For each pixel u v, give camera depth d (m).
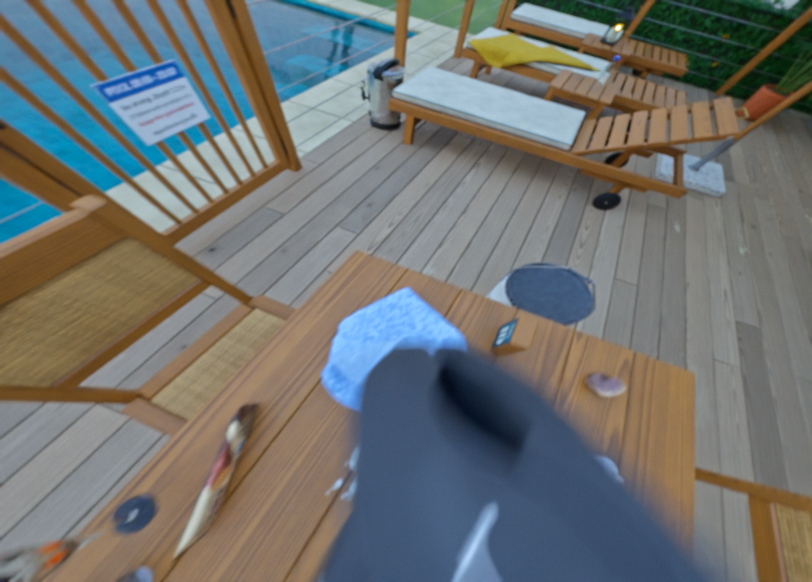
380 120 2.022
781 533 0.526
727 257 1.835
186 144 1.115
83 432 0.936
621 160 2.049
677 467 0.450
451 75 1.906
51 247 0.412
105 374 1.032
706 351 1.427
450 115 1.736
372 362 0.256
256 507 0.359
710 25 3.100
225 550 0.335
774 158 2.694
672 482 0.437
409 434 0.069
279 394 0.431
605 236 1.789
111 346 0.552
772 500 0.555
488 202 1.815
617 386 0.464
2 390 0.445
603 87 2.028
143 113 0.938
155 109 0.960
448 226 1.655
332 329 0.496
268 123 1.376
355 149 1.926
